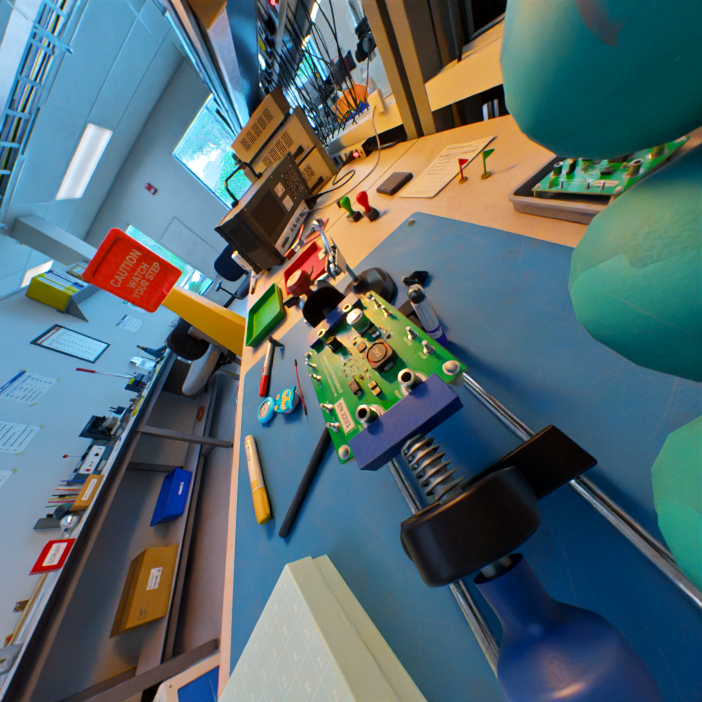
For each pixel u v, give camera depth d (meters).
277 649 0.115
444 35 0.364
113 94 2.071
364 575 0.145
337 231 0.528
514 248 0.194
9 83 0.988
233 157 0.938
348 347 0.111
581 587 0.088
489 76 0.294
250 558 0.215
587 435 0.110
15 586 0.957
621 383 0.110
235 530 0.250
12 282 2.532
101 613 1.109
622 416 0.105
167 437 1.485
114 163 2.838
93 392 1.764
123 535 1.383
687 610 0.069
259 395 0.348
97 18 1.469
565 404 0.122
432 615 0.114
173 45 2.276
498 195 0.241
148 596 1.082
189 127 2.993
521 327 0.159
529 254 0.181
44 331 1.729
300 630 0.113
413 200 0.363
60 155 2.016
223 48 0.543
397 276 0.286
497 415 0.128
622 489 0.094
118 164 2.929
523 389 0.140
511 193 0.203
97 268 0.709
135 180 3.192
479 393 0.140
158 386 1.656
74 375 1.724
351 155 0.783
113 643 1.073
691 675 0.063
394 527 0.149
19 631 0.783
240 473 0.299
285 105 0.718
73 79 1.634
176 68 2.577
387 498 0.162
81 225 3.101
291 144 0.803
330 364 0.114
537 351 0.145
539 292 0.161
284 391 0.300
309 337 0.132
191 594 1.301
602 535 0.091
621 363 0.114
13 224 2.039
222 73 0.656
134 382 1.705
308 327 0.376
